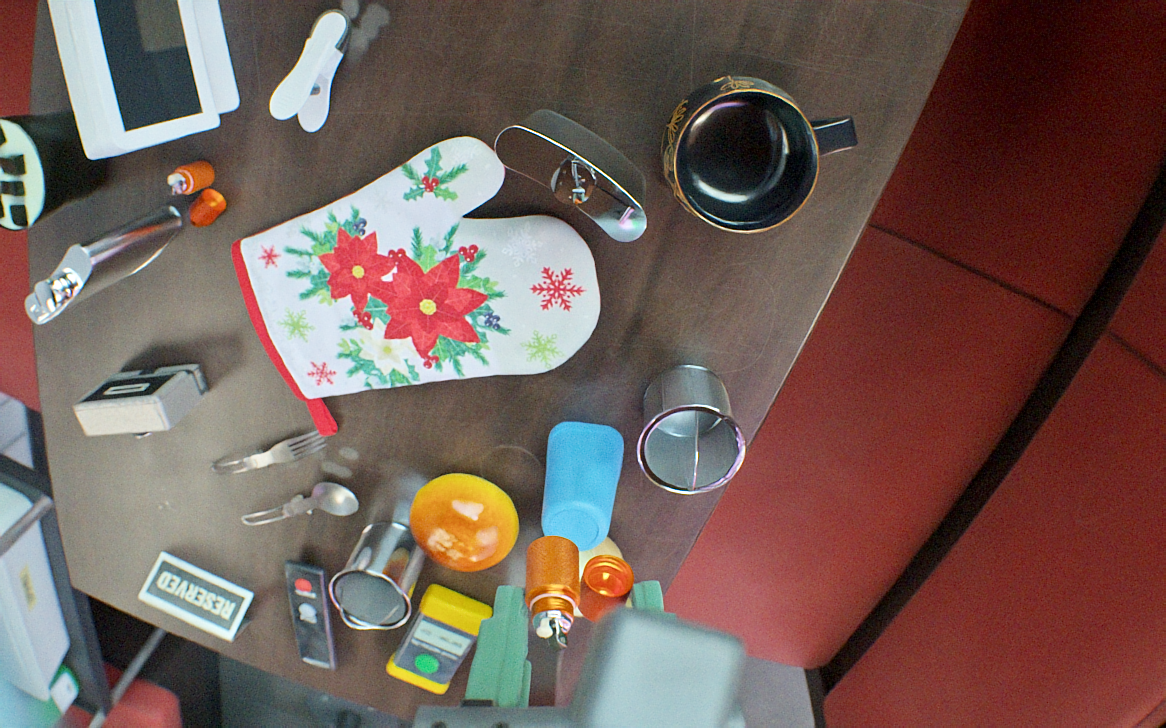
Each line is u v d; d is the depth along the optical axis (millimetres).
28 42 688
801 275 486
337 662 737
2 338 905
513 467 583
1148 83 622
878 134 434
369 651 720
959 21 393
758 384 529
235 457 606
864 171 447
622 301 506
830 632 1042
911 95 419
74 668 1190
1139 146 657
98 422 514
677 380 503
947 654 755
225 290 525
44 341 565
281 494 622
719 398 489
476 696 199
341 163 471
